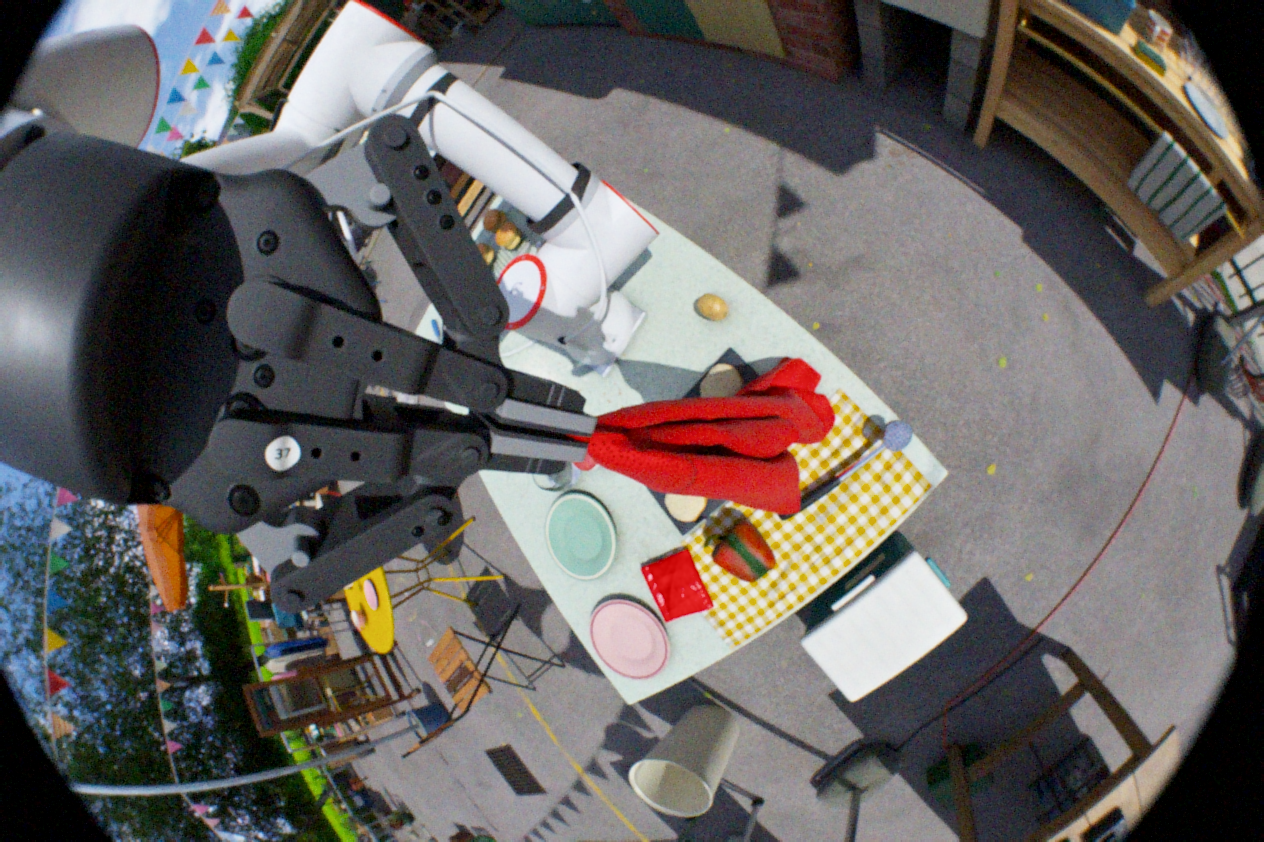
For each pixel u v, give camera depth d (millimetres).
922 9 499
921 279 984
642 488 633
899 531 949
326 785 3337
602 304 478
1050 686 441
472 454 92
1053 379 685
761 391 424
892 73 956
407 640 2417
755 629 494
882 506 427
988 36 440
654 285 666
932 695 735
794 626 1079
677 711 1238
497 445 100
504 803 1711
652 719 1287
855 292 1114
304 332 55
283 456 56
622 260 509
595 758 1396
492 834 1766
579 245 479
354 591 1426
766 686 1079
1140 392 426
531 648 1691
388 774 2959
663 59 1677
